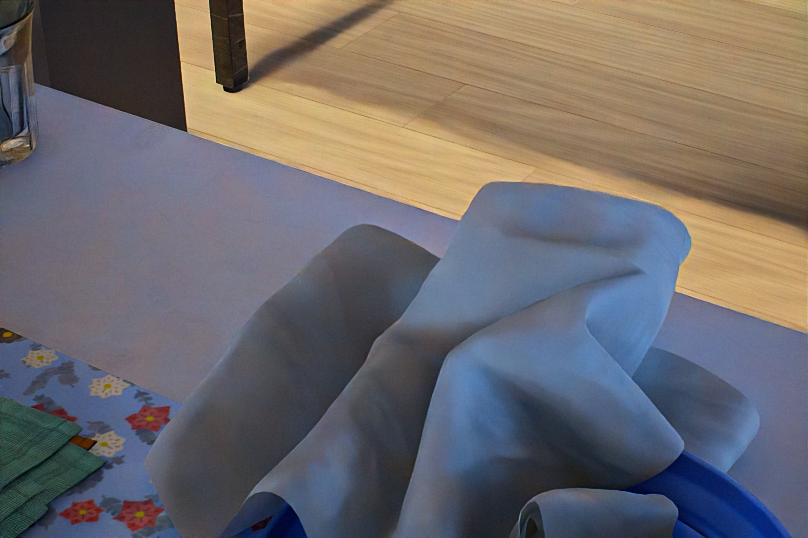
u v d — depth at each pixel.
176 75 2.693
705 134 2.842
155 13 2.610
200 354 0.751
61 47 2.451
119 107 2.594
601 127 2.872
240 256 0.817
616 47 3.124
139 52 2.601
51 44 2.431
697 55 3.088
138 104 2.631
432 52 3.128
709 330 0.756
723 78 3.010
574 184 2.717
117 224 0.845
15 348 0.757
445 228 0.834
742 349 0.744
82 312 0.781
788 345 0.745
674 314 0.767
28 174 0.889
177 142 0.914
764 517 0.602
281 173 0.883
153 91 2.654
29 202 0.865
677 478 0.636
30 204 0.864
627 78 3.020
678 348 0.746
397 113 2.933
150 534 0.652
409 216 0.844
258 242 0.828
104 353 0.754
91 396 0.726
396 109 2.945
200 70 3.091
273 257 0.816
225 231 0.837
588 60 3.083
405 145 2.838
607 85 2.999
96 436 0.703
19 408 0.713
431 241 0.824
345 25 3.234
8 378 0.738
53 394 0.728
